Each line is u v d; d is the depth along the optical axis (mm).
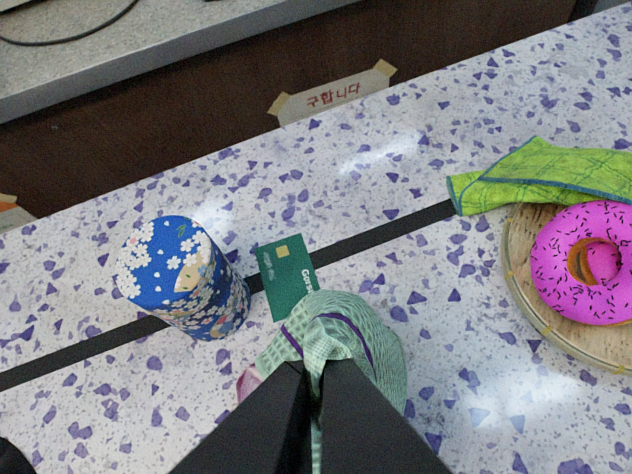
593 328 352
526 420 326
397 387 263
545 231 354
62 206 702
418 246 410
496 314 369
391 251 411
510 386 339
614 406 322
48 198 676
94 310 420
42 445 362
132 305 417
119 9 550
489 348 356
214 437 62
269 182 470
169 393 371
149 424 360
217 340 386
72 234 470
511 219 372
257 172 479
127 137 628
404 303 384
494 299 375
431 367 354
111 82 523
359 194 448
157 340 396
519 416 328
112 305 420
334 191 453
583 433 316
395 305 384
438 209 427
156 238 312
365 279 400
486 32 693
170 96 594
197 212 463
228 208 460
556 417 324
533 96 483
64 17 559
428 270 397
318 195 453
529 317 338
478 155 453
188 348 389
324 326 117
